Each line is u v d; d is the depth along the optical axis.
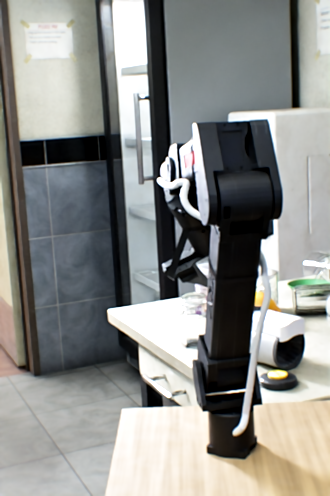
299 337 1.367
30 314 3.480
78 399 3.229
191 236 1.173
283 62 3.019
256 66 2.974
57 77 3.381
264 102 3.011
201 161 0.854
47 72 3.360
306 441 1.025
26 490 2.484
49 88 3.374
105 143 3.375
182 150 1.043
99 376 3.488
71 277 3.536
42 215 3.438
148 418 1.128
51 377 3.509
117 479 0.950
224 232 0.856
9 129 3.367
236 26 2.914
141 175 2.887
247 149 0.908
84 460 2.672
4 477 2.580
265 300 0.914
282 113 2.576
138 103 2.840
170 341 1.542
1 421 3.045
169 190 1.114
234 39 2.919
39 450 2.769
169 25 2.806
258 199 0.843
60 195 3.458
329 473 0.936
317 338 1.510
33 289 3.473
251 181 0.847
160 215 2.905
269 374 1.278
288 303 1.773
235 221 0.855
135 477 0.953
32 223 3.425
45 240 3.461
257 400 0.992
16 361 3.658
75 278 3.545
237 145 0.882
